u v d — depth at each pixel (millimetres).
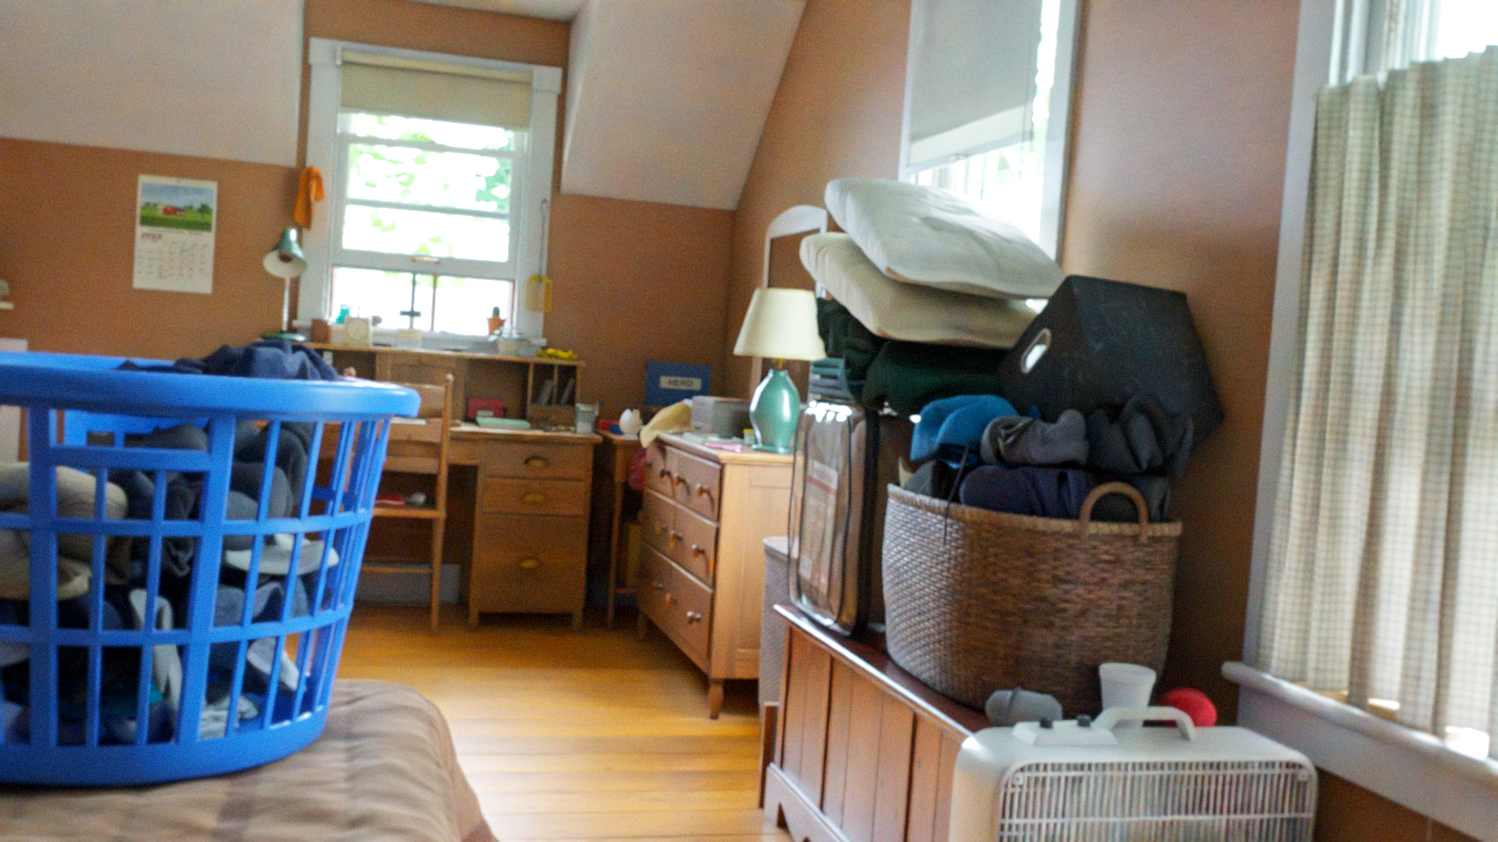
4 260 5301
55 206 5335
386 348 5460
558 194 5828
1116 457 2386
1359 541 2131
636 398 5971
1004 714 2254
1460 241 1964
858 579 2966
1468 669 1976
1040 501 2378
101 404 1228
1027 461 2388
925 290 3003
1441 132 2006
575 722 4077
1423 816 2049
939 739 2471
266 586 1462
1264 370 2465
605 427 5736
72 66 5059
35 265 5330
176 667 1394
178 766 1324
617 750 3824
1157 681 2447
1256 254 2505
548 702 4283
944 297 2994
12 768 1281
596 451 5853
